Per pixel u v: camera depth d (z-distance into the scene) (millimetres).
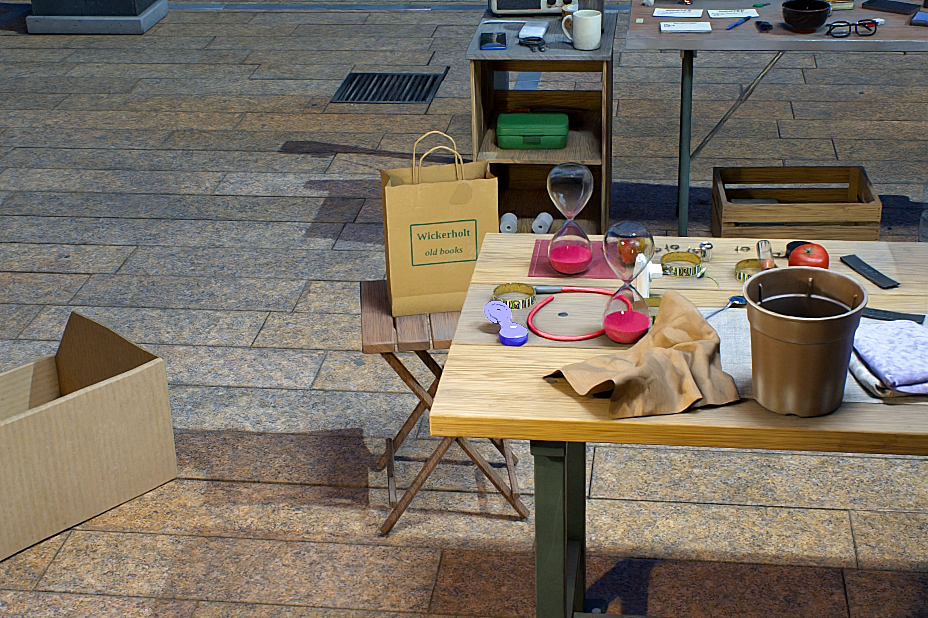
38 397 3610
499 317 2251
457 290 3011
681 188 4005
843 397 2044
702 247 2462
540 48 4150
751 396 2054
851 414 2004
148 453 3266
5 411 3554
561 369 2081
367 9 7132
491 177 2942
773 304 2058
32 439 3033
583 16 4168
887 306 2299
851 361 2104
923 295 2335
